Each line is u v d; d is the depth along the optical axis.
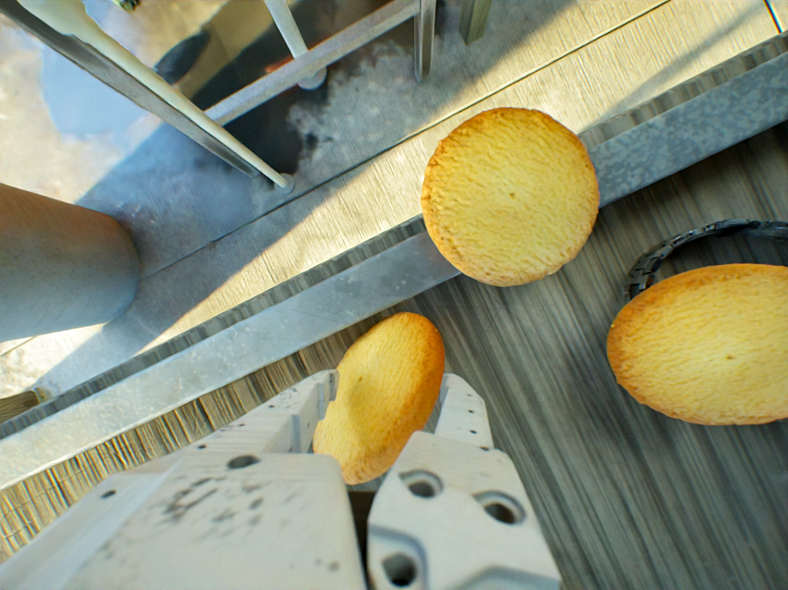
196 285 1.005
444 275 0.123
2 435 0.171
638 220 0.136
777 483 0.137
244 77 0.950
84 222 0.876
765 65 0.109
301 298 0.129
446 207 0.112
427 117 0.912
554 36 0.869
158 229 1.006
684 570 0.142
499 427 0.146
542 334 0.142
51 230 0.771
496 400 0.146
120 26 0.977
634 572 0.145
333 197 0.950
